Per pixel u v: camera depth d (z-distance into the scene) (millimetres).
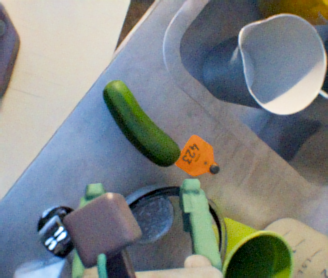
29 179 423
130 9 1298
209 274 180
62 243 400
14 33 432
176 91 476
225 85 686
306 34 647
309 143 712
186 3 464
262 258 491
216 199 522
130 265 139
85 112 437
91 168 449
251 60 843
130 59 448
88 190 263
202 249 216
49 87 497
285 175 561
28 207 427
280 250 459
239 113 855
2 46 429
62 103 506
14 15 469
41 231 402
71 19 495
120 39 1299
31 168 423
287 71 739
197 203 263
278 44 729
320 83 647
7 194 417
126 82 450
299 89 691
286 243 439
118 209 128
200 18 787
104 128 448
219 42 811
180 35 467
